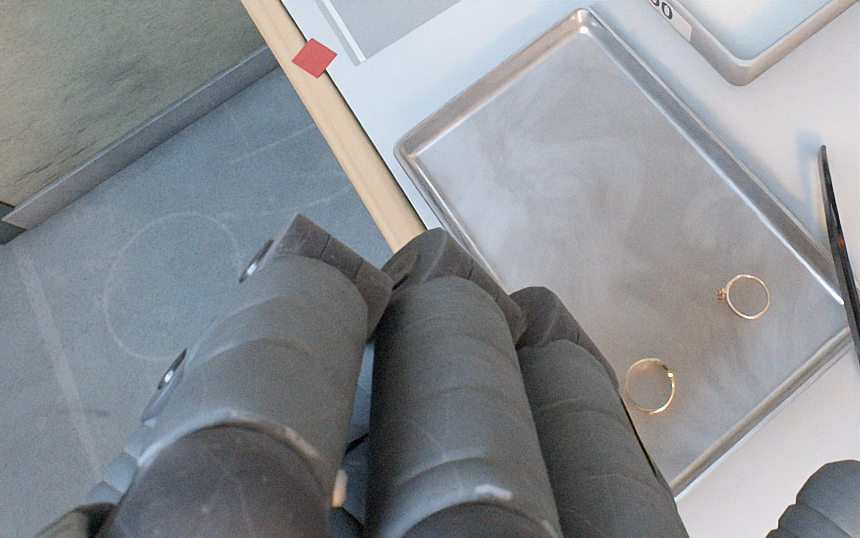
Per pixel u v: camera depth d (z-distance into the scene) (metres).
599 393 0.094
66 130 1.335
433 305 0.087
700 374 0.360
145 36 1.284
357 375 0.073
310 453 0.057
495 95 0.436
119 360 1.321
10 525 1.236
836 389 0.352
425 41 0.464
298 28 0.485
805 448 0.344
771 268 0.375
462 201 0.412
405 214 0.418
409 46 0.464
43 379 1.327
